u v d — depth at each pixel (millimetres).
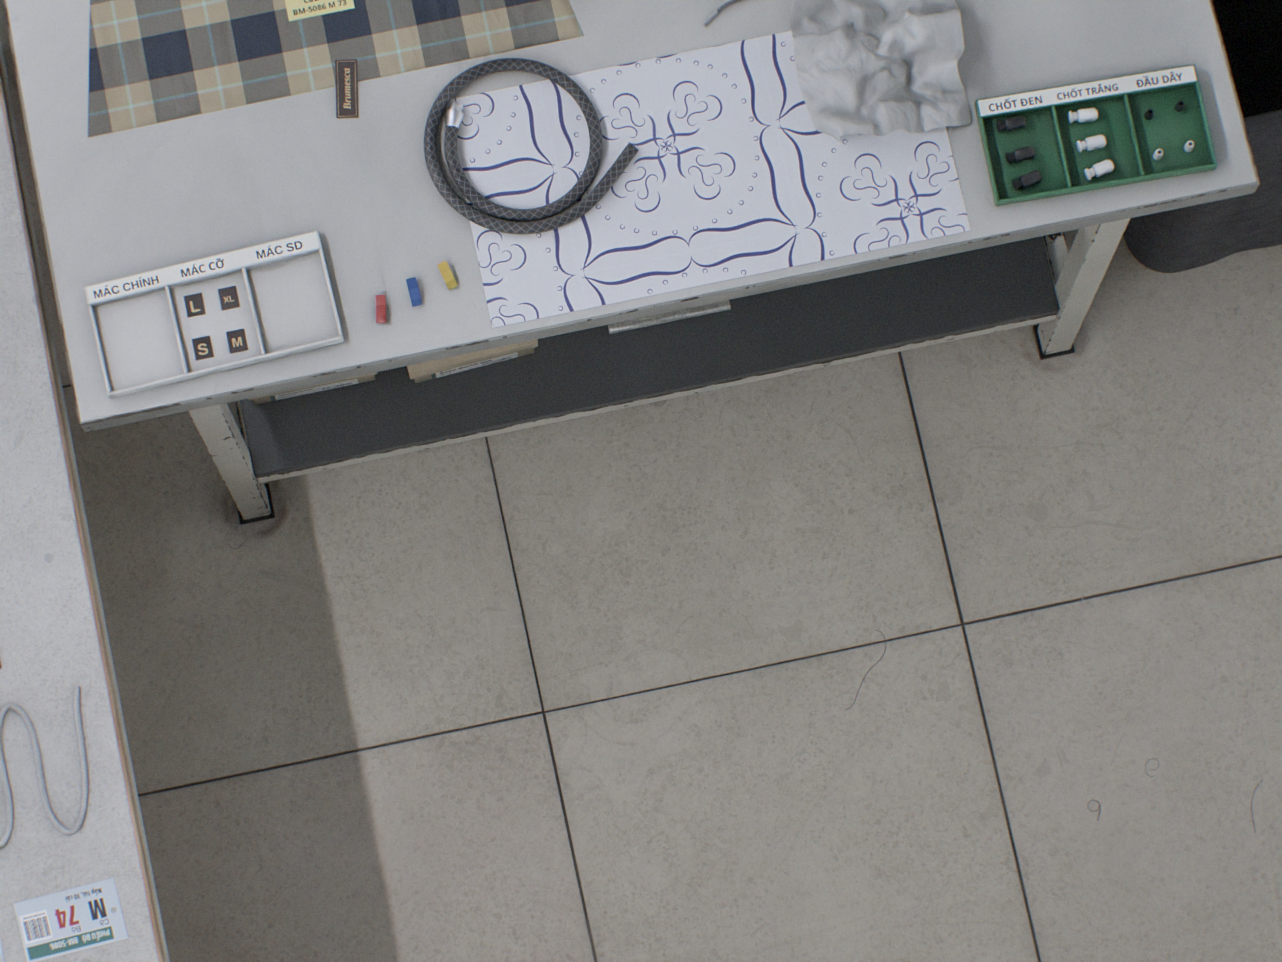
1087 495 4436
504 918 4332
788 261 3669
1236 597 4409
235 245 3675
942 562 4419
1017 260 4290
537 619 4407
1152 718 4379
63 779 3614
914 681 4390
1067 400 4461
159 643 4402
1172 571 4416
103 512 4436
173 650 4400
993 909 4333
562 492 4439
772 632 4402
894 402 4461
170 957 4324
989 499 4435
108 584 4417
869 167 3689
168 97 3706
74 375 3648
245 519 4426
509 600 4412
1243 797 4359
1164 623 4403
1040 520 4430
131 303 3660
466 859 4347
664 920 4331
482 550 4424
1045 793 4361
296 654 4399
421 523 4432
